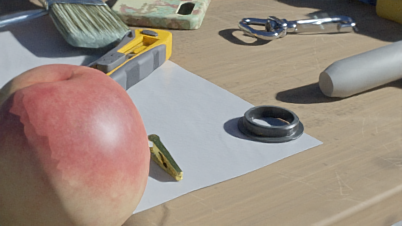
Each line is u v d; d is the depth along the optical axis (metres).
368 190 0.430
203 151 0.458
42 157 0.324
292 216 0.403
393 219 0.441
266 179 0.436
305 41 0.636
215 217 0.399
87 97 0.338
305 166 0.451
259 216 0.402
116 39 0.586
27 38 0.609
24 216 0.334
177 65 0.573
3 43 0.597
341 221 0.408
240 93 0.538
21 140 0.326
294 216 0.403
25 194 0.328
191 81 0.550
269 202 0.414
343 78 0.525
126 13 0.647
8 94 0.349
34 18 0.653
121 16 0.647
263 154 0.458
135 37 0.570
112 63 0.516
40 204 0.329
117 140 0.338
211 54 0.600
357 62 0.532
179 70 0.566
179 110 0.506
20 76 0.360
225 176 0.433
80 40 0.574
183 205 0.408
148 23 0.647
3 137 0.329
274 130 0.471
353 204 0.416
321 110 0.519
